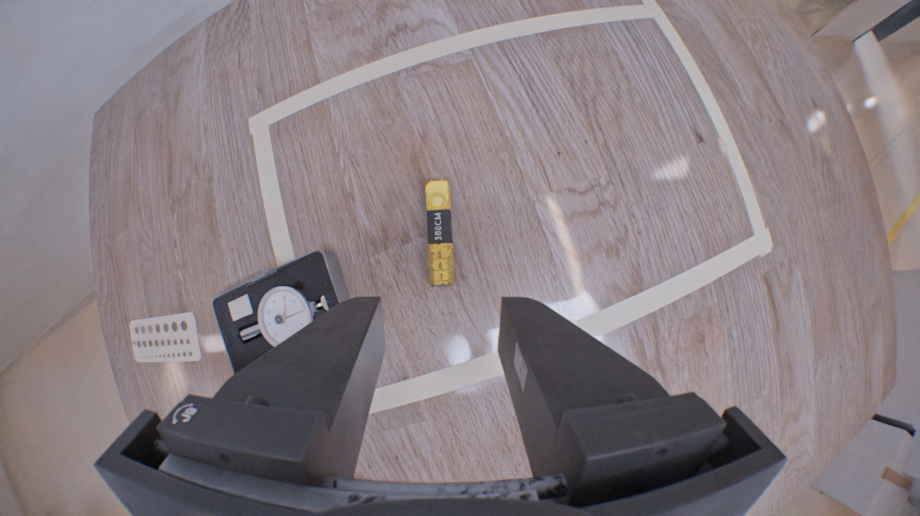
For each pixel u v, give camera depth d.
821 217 0.280
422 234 0.311
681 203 0.297
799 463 0.257
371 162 0.319
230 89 0.340
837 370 0.262
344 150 0.322
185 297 0.325
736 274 0.287
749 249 0.287
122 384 0.327
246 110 0.335
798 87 0.292
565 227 0.303
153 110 0.351
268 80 0.336
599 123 0.308
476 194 0.311
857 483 0.400
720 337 0.284
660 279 0.294
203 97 0.343
